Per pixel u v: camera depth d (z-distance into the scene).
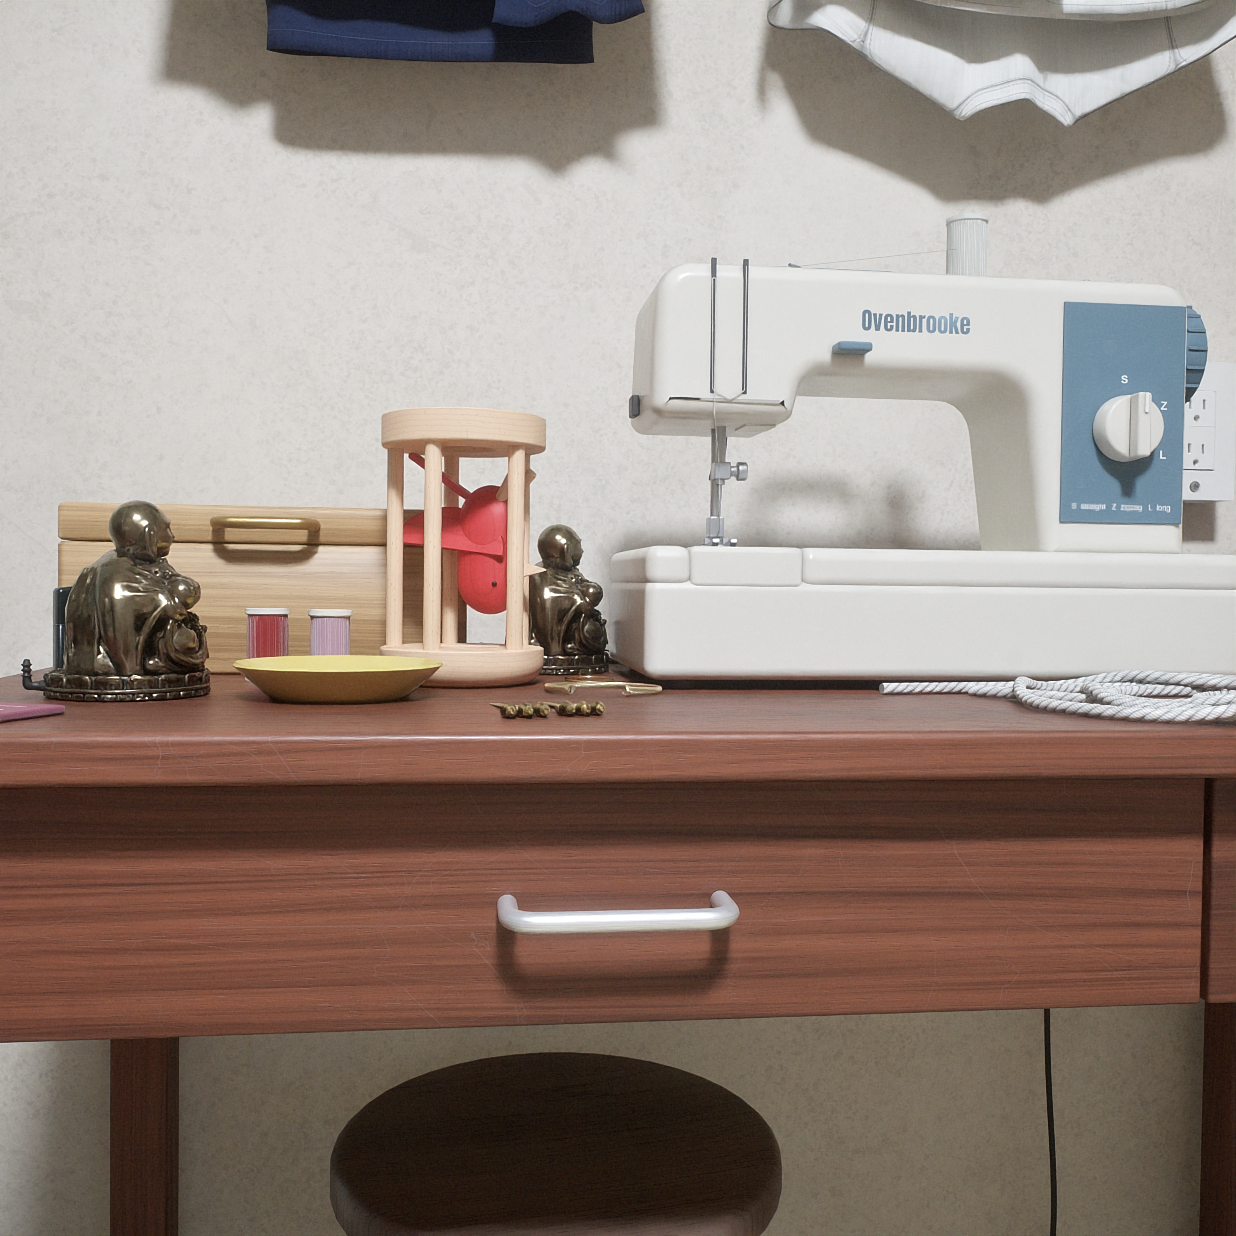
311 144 0.980
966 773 0.527
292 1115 0.998
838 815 0.551
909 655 0.720
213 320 0.974
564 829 0.536
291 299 0.981
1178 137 1.072
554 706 0.598
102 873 0.512
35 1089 0.972
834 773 0.519
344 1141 0.779
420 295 0.994
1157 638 0.739
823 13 0.951
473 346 1.000
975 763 0.527
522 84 1.000
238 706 0.590
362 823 0.525
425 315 0.995
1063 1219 1.083
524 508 0.760
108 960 0.513
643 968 0.542
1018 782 0.561
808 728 0.529
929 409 1.050
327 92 0.981
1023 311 0.763
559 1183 0.734
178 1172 0.950
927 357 0.756
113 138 0.962
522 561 0.714
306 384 0.985
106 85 0.960
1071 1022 1.080
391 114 0.988
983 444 0.841
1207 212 1.077
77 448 0.964
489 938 0.533
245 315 0.977
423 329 0.995
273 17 0.908
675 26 1.014
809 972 0.551
